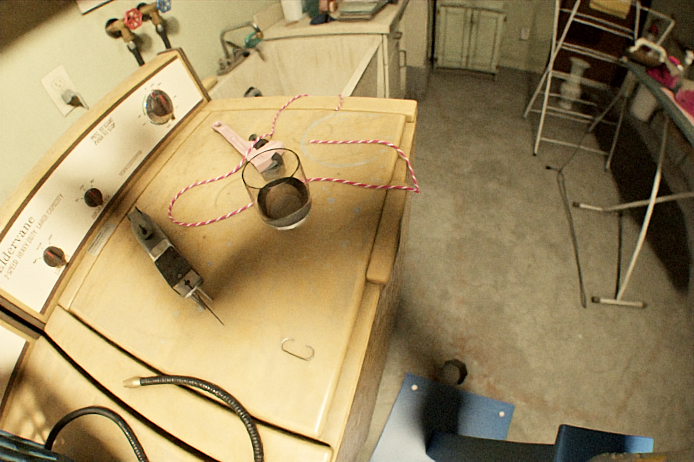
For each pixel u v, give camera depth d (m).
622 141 1.808
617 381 0.886
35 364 0.299
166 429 0.258
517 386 0.988
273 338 0.319
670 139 1.613
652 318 1.000
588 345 1.018
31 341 0.316
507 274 1.295
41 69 0.391
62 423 0.218
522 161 1.741
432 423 0.951
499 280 1.283
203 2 0.813
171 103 0.597
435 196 1.631
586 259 1.270
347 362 0.318
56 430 0.207
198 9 0.805
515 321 1.155
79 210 0.423
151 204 0.484
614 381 0.890
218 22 0.921
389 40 1.154
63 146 0.381
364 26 1.052
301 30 1.122
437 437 0.836
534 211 1.493
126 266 0.402
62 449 0.222
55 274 0.376
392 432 0.949
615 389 0.868
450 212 1.552
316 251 0.384
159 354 0.313
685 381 0.758
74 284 0.393
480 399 0.976
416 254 1.422
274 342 0.316
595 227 1.374
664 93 0.704
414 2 1.636
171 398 0.280
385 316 0.552
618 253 1.253
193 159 0.548
